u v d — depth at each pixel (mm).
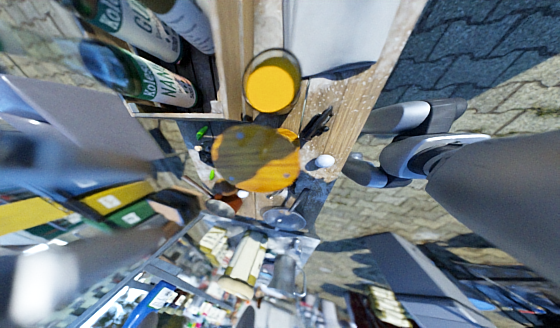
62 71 1229
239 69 178
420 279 894
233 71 166
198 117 196
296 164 116
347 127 236
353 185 1070
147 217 2227
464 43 518
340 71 193
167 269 385
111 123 834
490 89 569
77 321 279
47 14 938
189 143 382
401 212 1096
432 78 597
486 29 486
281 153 114
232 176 153
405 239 1275
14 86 557
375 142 828
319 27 169
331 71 195
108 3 132
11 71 1450
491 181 131
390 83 646
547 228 99
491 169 132
